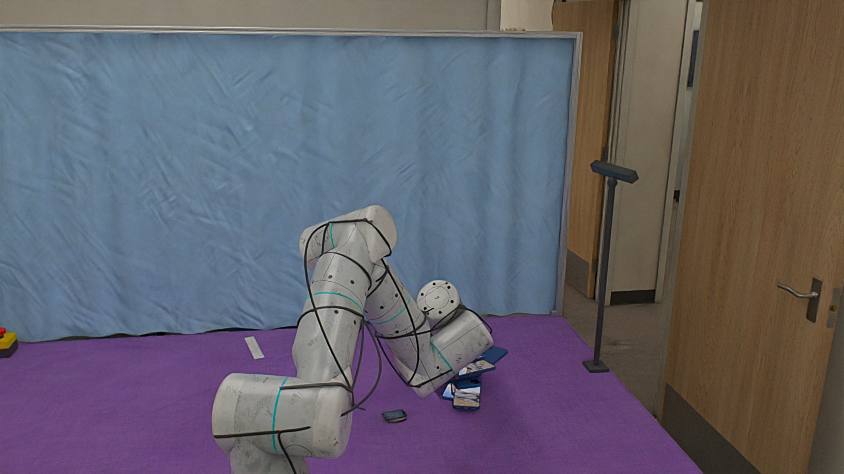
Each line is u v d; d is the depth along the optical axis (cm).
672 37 448.4
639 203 477.0
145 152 214.3
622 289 493.3
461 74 223.0
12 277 217.2
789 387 248.7
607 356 417.4
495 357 214.5
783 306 250.3
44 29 196.7
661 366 346.8
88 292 222.6
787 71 243.9
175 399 190.1
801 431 243.5
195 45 208.1
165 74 207.6
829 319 230.5
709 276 295.1
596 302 498.8
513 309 249.9
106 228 219.7
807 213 236.8
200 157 217.3
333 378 111.8
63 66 203.2
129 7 252.3
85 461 162.8
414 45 217.3
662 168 472.7
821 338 232.4
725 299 284.5
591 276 500.0
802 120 237.5
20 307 219.8
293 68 213.4
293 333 231.5
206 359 212.9
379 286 143.4
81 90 206.6
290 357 214.9
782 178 248.4
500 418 183.0
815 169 232.4
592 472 161.3
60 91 205.0
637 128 461.6
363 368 208.6
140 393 192.9
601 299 203.6
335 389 108.5
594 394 195.6
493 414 184.9
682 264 315.7
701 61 301.0
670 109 461.9
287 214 226.6
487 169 233.9
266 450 108.6
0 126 204.3
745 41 266.0
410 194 229.8
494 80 225.9
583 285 510.5
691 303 309.6
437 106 225.2
